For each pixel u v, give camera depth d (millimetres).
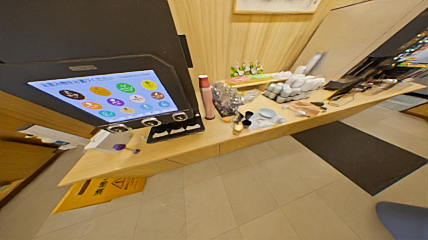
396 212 686
